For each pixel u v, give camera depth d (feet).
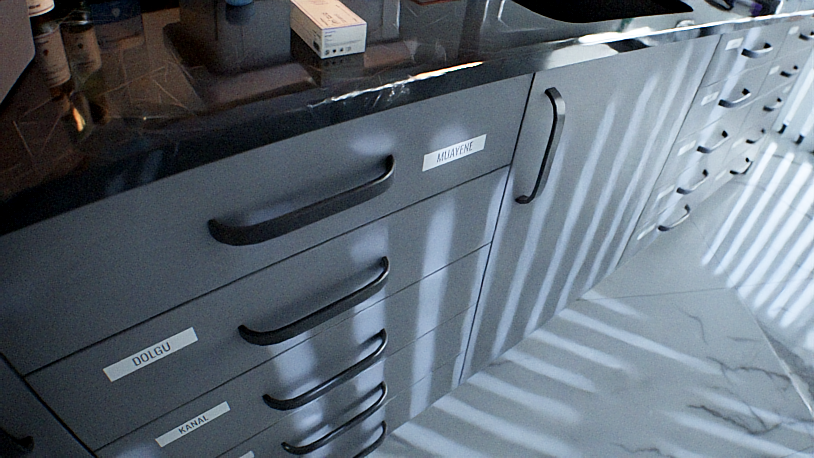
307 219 1.365
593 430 3.746
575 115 2.443
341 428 2.243
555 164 2.584
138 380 1.258
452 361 3.074
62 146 0.847
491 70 1.680
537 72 2.001
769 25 4.100
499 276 2.862
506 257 2.786
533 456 3.459
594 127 2.675
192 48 1.281
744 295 5.440
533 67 1.848
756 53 3.911
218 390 1.574
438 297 2.459
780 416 4.219
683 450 3.762
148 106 1.029
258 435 1.911
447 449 3.337
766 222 6.751
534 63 1.838
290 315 1.683
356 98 1.314
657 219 4.869
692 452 3.762
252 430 1.858
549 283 3.573
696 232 6.148
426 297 2.368
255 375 1.697
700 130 4.249
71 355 1.034
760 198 7.225
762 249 6.222
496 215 2.428
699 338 4.780
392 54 1.525
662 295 5.136
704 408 4.134
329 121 1.286
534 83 2.030
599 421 3.822
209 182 1.155
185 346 1.355
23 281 0.846
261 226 1.254
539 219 2.823
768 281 5.740
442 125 1.757
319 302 1.773
